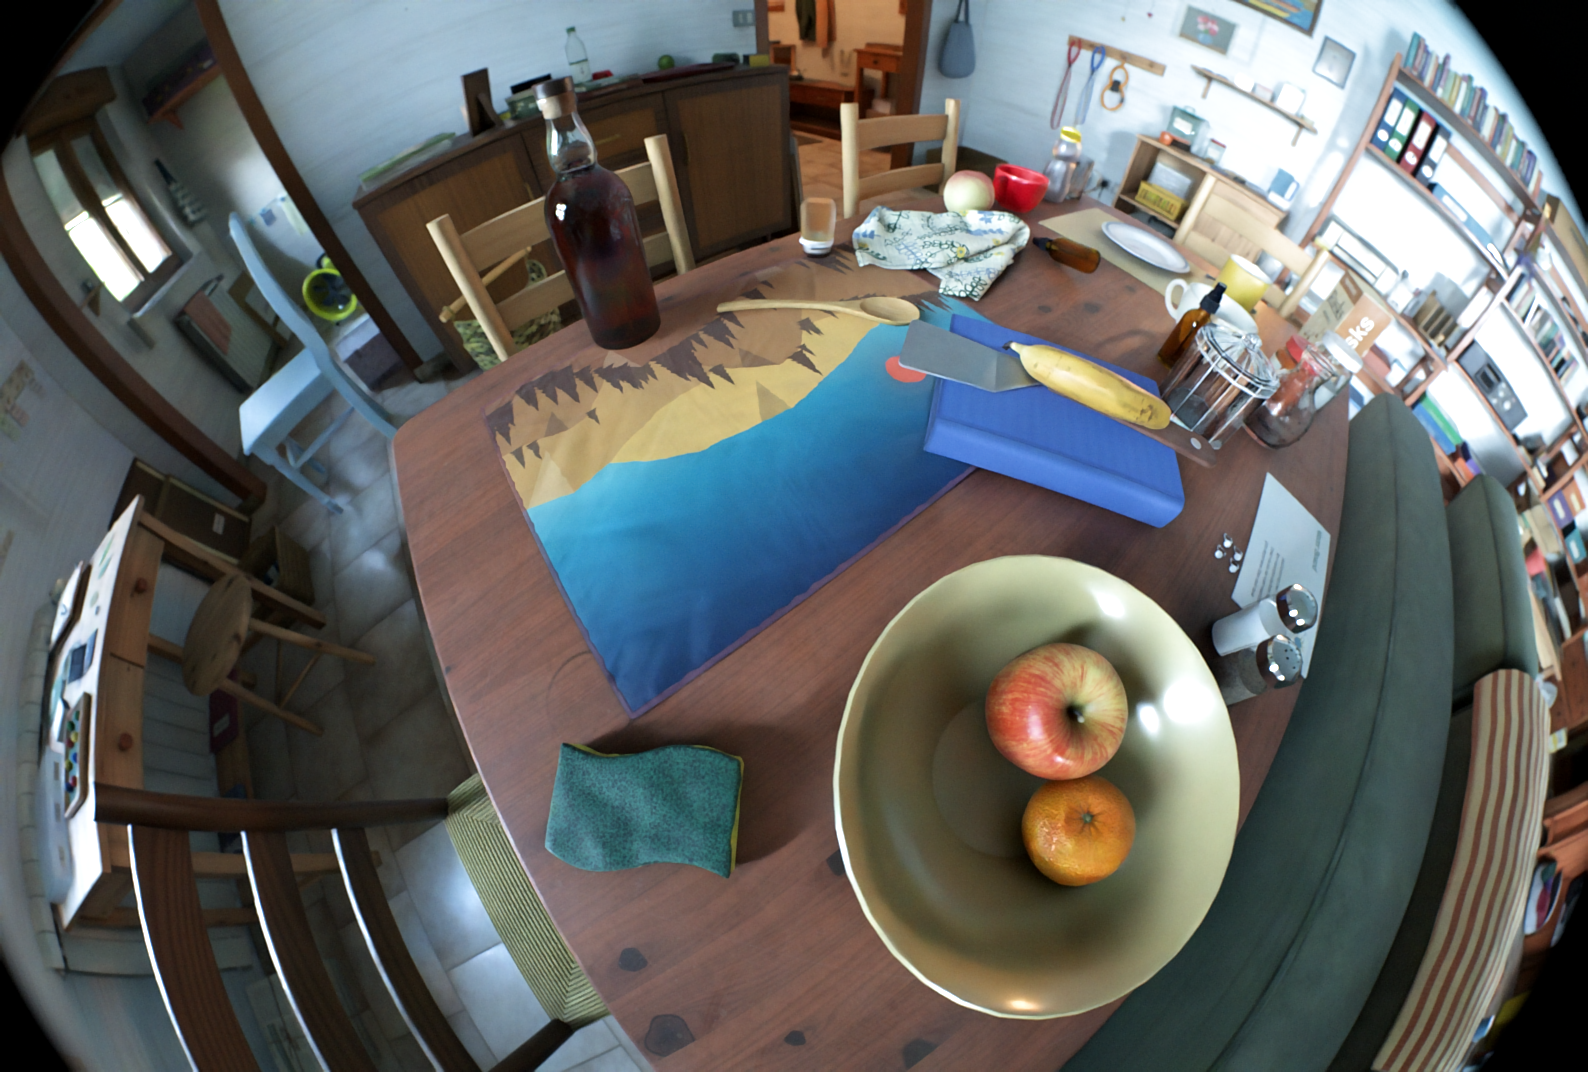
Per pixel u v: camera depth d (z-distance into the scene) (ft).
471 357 4.493
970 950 0.532
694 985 0.616
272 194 5.326
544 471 1.180
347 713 3.154
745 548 1.037
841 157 9.217
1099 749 0.579
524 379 1.395
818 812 0.767
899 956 0.459
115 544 1.374
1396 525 0.887
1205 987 0.511
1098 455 0.978
